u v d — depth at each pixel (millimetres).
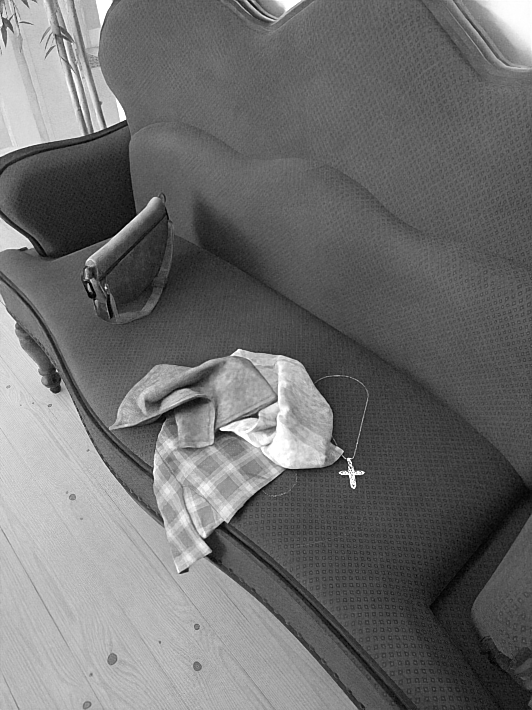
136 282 1093
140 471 830
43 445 1412
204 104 1119
